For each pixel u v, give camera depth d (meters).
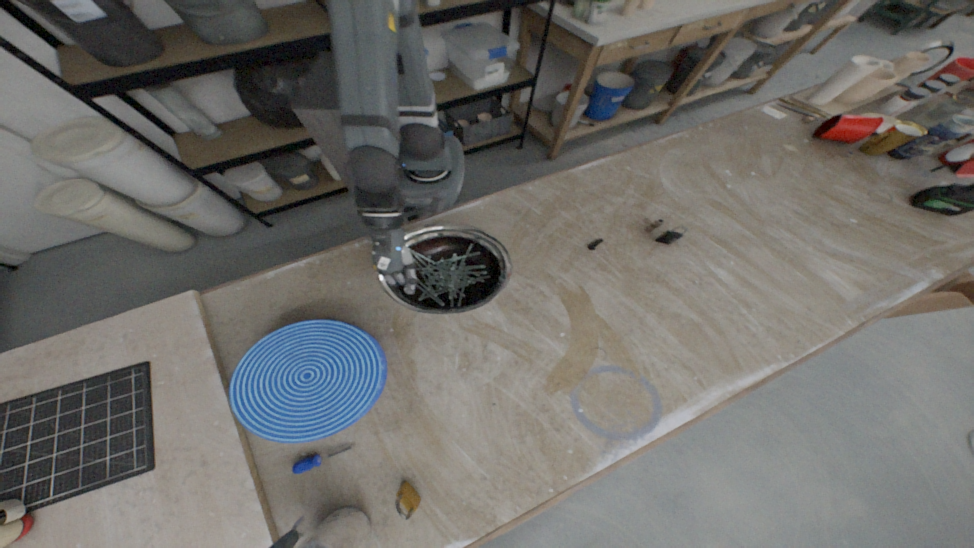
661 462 1.292
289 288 0.706
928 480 1.259
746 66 2.227
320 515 0.509
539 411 0.582
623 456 0.547
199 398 0.579
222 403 0.575
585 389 0.600
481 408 0.585
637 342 0.644
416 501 0.497
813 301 0.686
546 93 2.249
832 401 1.402
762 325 0.660
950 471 1.273
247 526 0.488
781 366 0.619
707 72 2.028
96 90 0.971
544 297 0.693
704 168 0.882
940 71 0.997
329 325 0.560
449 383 0.606
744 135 0.948
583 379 0.609
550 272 0.723
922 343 1.526
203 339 0.633
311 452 0.551
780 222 0.790
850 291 0.697
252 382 0.513
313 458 0.528
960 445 1.317
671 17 1.402
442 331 0.657
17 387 0.590
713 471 1.277
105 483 0.514
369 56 0.312
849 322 0.662
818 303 0.683
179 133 1.455
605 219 0.797
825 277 0.714
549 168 2.109
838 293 0.695
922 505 1.220
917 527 1.188
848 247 0.753
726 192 0.839
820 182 0.855
